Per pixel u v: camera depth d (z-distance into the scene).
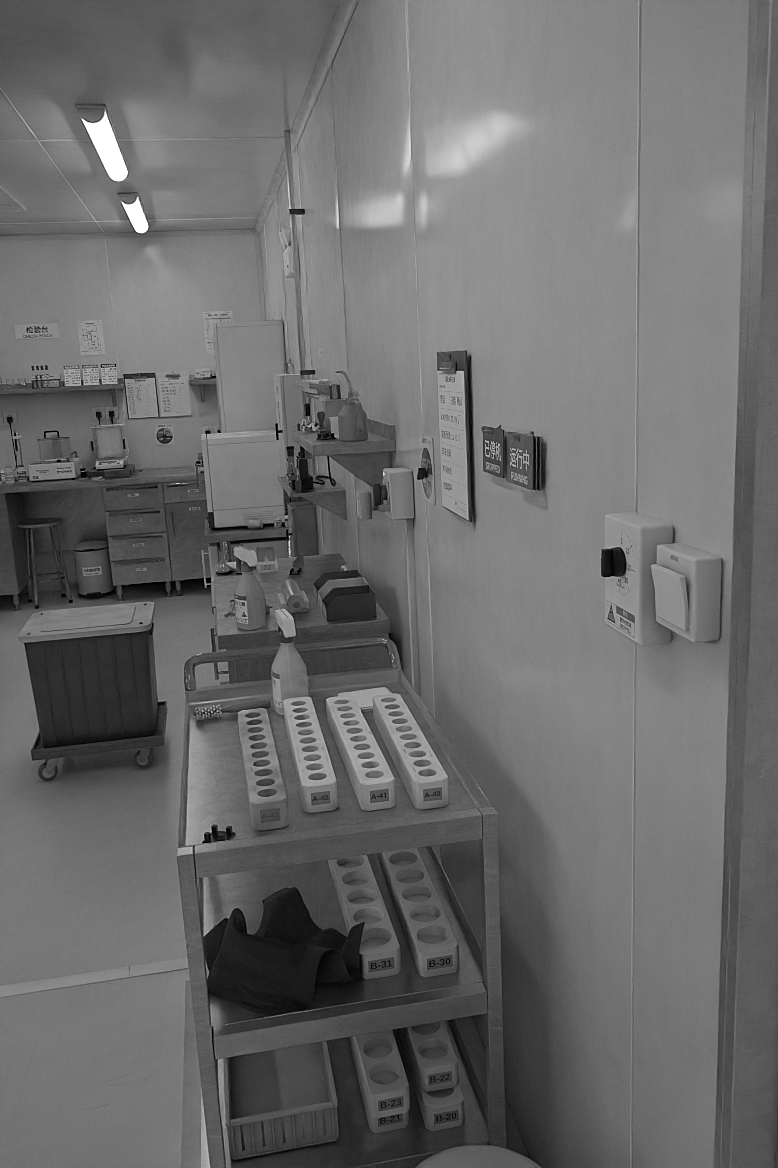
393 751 1.815
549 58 1.290
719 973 1.047
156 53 2.993
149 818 3.457
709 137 0.918
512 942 1.872
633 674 1.196
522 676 1.653
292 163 4.444
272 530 5.251
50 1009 2.441
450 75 1.764
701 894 1.072
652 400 1.082
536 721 1.599
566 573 1.398
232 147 4.326
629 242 1.104
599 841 1.365
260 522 5.304
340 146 3.052
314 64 3.182
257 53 3.041
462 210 1.763
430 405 2.151
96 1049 2.288
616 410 1.179
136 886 3.004
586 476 1.291
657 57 1.002
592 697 1.342
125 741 3.806
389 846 1.519
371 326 2.791
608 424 1.206
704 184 0.934
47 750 3.755
